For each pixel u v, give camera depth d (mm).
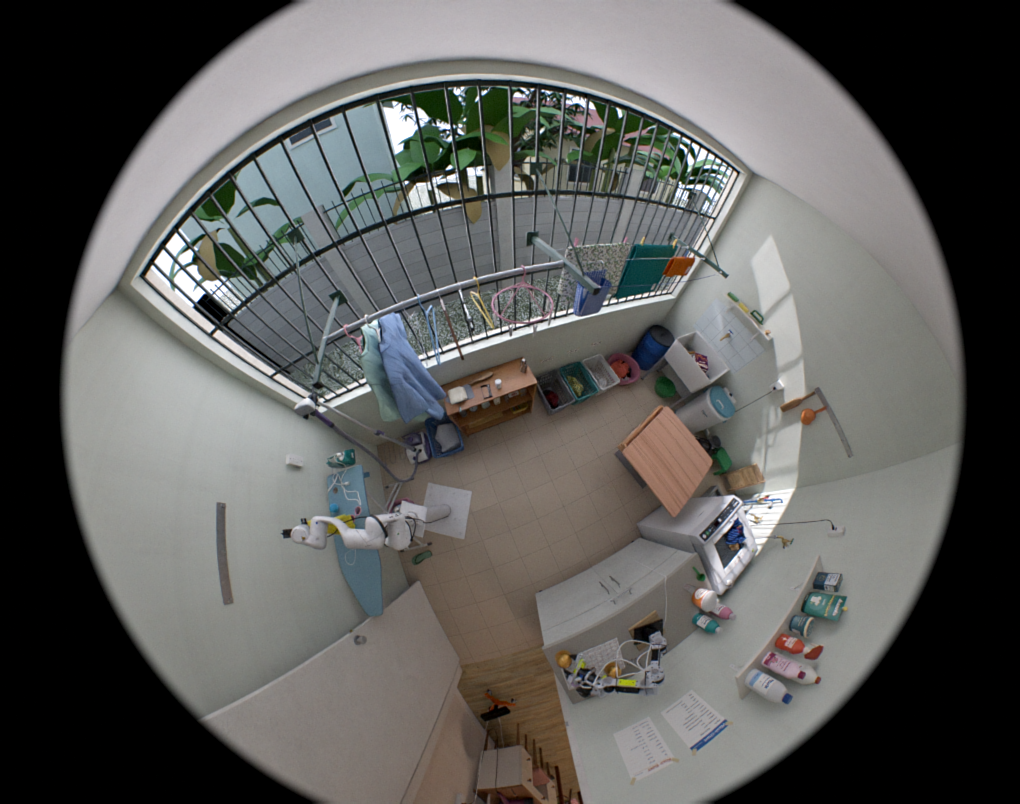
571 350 2026
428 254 2608
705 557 838
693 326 1831
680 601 724
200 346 379
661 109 312
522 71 216
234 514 422
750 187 605
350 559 911
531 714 721
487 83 263
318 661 299
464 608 1370
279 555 557
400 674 573
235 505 446
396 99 954
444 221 2269
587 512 1791
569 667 604
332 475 1172
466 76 215
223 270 1394
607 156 2493
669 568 905
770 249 745
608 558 1474
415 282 2916
